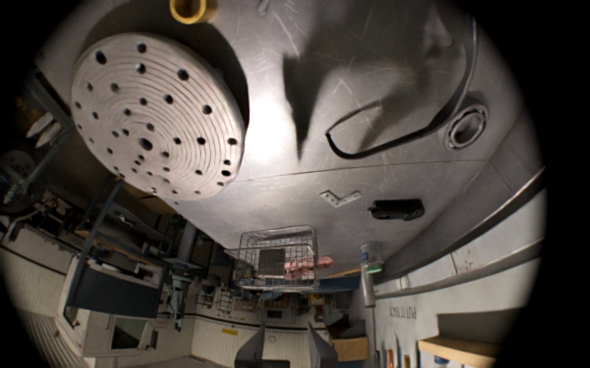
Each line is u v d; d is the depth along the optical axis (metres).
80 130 0.138
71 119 0.824
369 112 0.164
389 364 0.446
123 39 0.072
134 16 0.077
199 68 0.104
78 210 1.795
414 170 0.228
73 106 0.109
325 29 0.100
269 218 0.395
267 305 8.288
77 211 1.774
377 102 0.151
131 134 0.155
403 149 0.198
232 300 9.528
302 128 0.195
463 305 0.223
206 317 9.189
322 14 0.089
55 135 0.804
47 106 0.577
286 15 0.093
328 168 0.248
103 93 0.107
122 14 0.072
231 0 0.082
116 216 1.375
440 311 0.304
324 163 0.241
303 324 7.847
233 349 7.723
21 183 0.465
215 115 0.142
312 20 0.095
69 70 0.097
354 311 1.500
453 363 0.182
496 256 0.152
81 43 0.078
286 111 0.177
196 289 4.282
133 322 5.228
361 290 1.303
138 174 0.217
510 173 0.121
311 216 0.376
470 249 0.226
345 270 0.924
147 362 4.980
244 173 0.270
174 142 0.169
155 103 0.127
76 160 1.398
